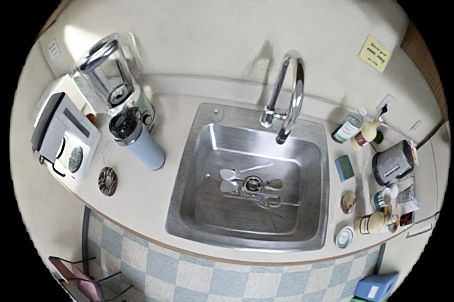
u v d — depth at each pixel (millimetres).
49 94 378
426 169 355
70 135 434
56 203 648
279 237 500
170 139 572
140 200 466
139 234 412
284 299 869
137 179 498
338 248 371
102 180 459
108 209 435
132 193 474
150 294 838
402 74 262
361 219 395
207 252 405
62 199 750
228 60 504
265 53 451
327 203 469
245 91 600
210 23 378
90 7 211
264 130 595
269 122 583
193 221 556
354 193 468
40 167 491
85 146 500
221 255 402
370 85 404
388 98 397
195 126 595
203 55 496
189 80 589
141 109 459
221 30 399
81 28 288
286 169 709
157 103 649
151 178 504
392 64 266
